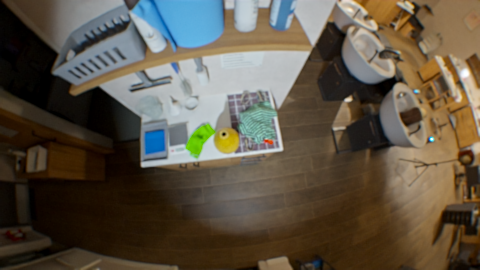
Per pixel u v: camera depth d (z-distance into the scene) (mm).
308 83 2077
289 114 1976
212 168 1844
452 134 1930
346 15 1260
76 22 296
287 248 1637
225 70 814
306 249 1625
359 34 1186
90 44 399
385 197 1721
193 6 275
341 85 1580
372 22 1274
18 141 748
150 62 401
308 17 487
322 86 1989
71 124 1177
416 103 1027
